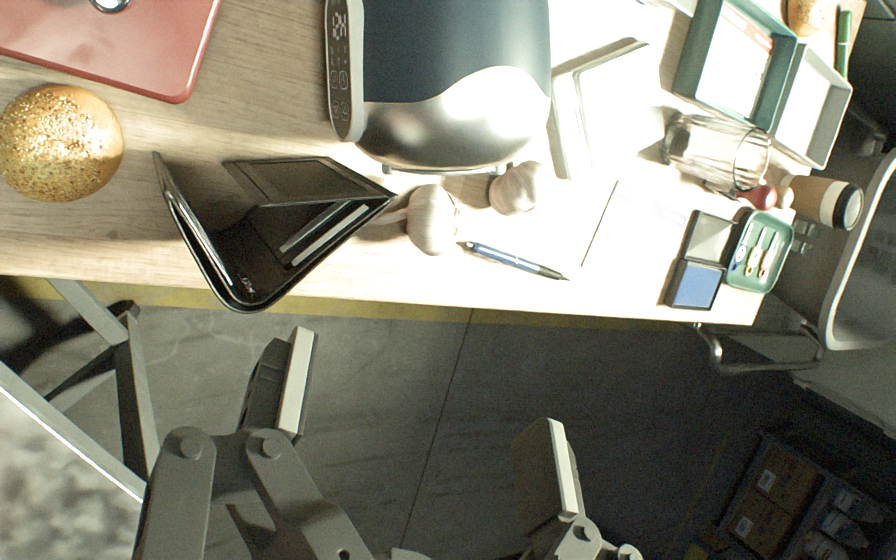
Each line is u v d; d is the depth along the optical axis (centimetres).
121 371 96.3
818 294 91.1
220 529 156.5
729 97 62.5
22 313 110.0
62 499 59.7
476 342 179.0
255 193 31.8
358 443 170.4
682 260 69.4
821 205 70.6
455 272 53.3
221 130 38.3
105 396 125.9
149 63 28.8
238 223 41.0
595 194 58.6
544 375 201.2
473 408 189.4
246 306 32.2
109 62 27.7
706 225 70.1
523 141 35.3
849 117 114.0
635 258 65.2
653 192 63.1
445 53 30.7
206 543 155.7
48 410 58.9
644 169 61.0
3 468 54.9
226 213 40.7
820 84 72.5
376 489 181.4
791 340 161.1
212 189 39.5
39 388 117.1
